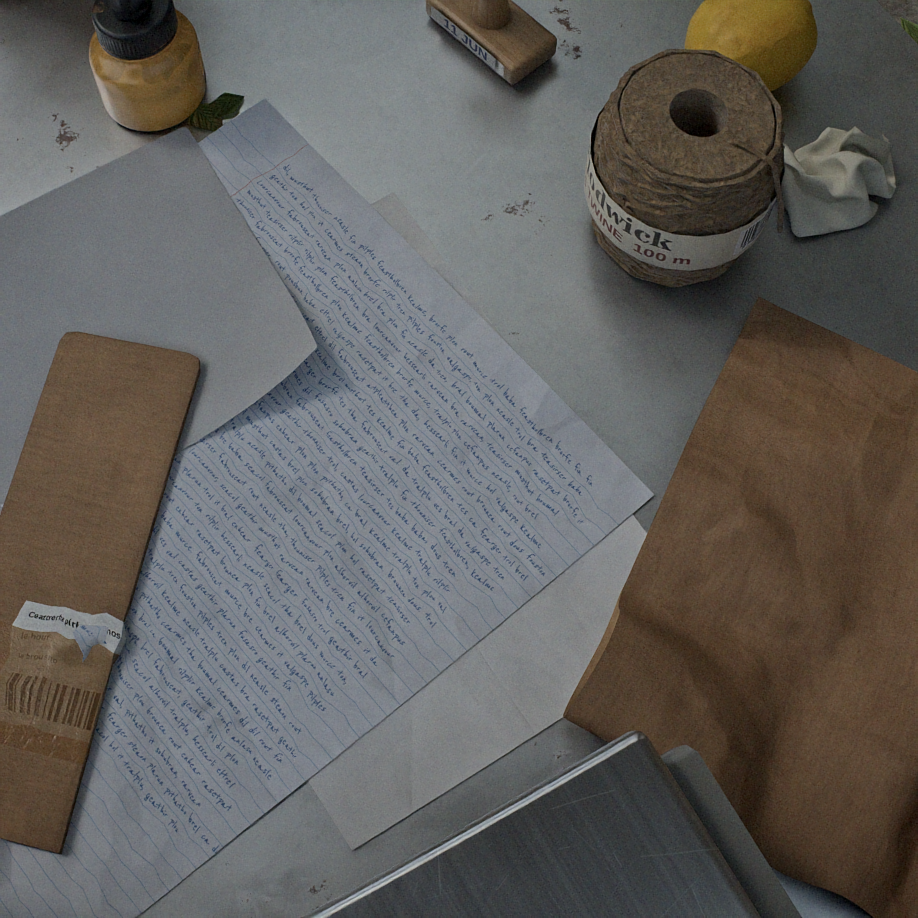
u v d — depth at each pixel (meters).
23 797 0.546
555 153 0.660
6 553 0.581
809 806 0.543
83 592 0.576
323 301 0.629
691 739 0.530
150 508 0.589
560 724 0.564
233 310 0.626
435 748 0.559
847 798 0.539
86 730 0.555
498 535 0.590
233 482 0.598
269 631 0.575
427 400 0.612
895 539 0.590
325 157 0.658
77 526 0.586
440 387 0.614
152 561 0.585
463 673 0.570
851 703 0.560
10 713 0.557
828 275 0.638
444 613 0.578
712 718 0.535
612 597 0.582
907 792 0.536
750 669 0.562
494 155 0.659
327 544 0.588
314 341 0.600
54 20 0.688
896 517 0.592
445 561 0.586
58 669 0.564
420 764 0.556
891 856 0.529
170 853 0.543
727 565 0.577
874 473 0.593
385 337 0.623
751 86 0.574
